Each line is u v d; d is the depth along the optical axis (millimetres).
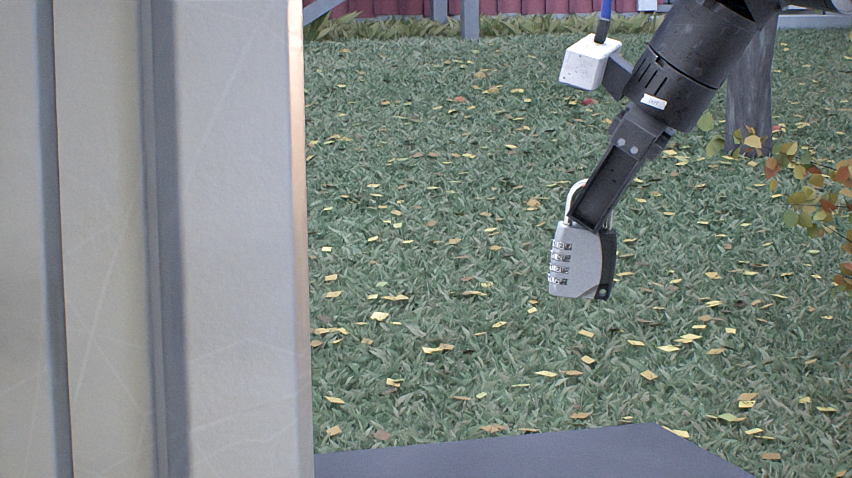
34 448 135
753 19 1245
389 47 10838
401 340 5505
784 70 10362
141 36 140
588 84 1244
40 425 135
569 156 8024
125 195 141
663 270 6339
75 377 142
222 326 138
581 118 8828
